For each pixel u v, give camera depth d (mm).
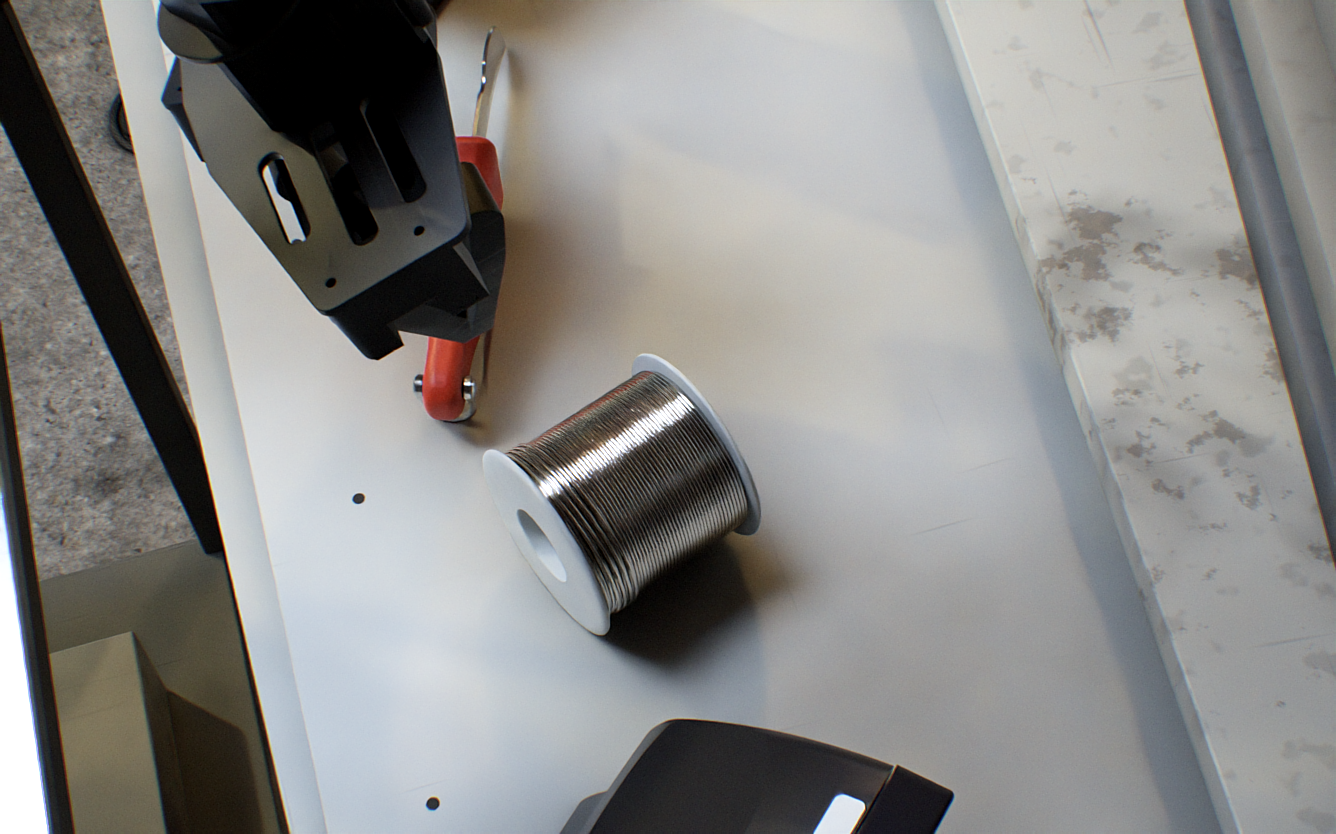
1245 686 651
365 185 495
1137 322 730
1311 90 697
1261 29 715
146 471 2009
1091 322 731
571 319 808
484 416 785
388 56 509
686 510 694
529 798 698
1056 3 817
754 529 721
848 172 844
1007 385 782
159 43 926
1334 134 686
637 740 708
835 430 775
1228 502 688
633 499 686
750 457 770
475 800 698
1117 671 715
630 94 872
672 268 820
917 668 719
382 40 505
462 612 739
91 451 2025
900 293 809
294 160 508
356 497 767
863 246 822
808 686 717
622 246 827
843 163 846
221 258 833
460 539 755
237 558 776
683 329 803
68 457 2022
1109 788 691
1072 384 729
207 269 853
